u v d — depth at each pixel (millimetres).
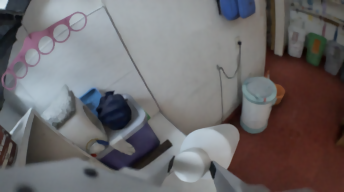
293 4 1695
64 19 357
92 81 648
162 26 734
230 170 1355
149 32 710
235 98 1623
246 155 1403
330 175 729
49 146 349
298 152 1137
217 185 101
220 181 96
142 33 691
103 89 701
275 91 1161
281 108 1607
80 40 532
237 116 1795
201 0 787
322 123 1170
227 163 161
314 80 1625
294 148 1193
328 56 1514
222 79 1281
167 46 810
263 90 1197
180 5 730
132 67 746
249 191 52
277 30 2014
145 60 772
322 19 1368
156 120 944
